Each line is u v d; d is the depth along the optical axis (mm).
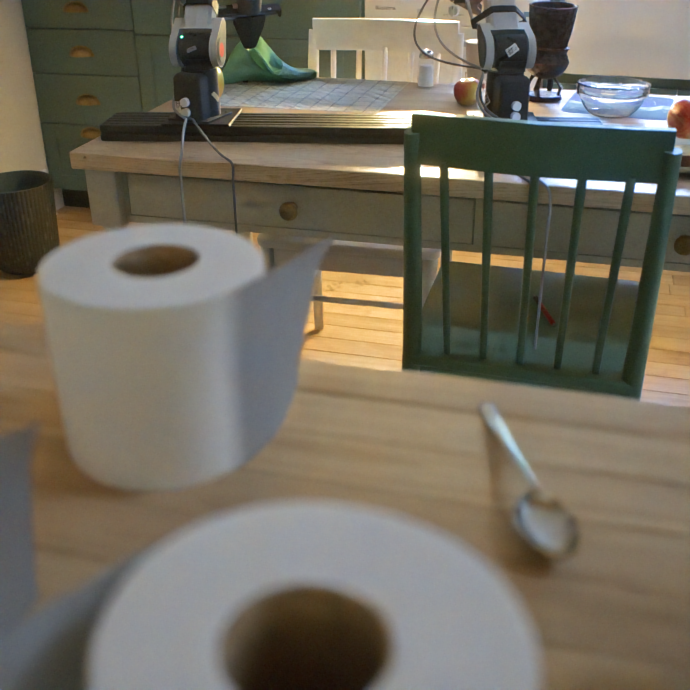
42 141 3416
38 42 3230
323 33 2207
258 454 465
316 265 475
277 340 455
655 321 2624
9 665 222
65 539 405
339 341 2528
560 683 329
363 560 243
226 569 241
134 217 1660
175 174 1551
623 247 1296
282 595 236
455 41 2141
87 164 1588
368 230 1544
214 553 246
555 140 1222
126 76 3207
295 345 485
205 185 1587
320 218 1558
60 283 414
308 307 491
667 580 378
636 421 490
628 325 1599
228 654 227
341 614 238
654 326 2595
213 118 1629
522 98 1557
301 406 507
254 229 1604
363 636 236
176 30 1594
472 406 505
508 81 1537
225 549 248
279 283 437
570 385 1444
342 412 501
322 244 462
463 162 1283
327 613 239
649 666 336
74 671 238
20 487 325
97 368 407
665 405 504
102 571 386
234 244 457
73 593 234
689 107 1577
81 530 411
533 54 1540
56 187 3498
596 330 1582
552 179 1413
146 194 1628
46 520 418
